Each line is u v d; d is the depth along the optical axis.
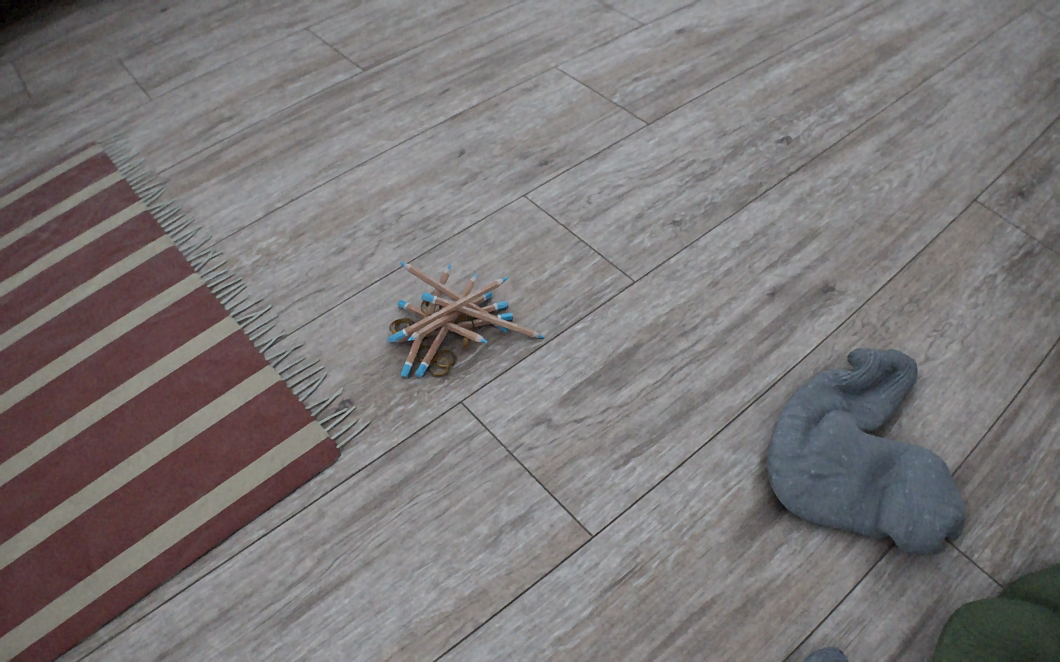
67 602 0.579
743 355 0.723
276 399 0.702
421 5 1.147
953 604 0.563
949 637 0.510
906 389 0.668
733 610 0.574
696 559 0.601
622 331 0.745
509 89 0.996
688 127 0.937
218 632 0.571
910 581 0.578
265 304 0.781
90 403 0.703
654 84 0.995
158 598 0.588
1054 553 0.582
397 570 0.604
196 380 0.718
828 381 0.665
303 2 1.176
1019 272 0.778
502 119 0.956
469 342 0.742
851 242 0.810
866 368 0.656
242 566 0.606
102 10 1.221
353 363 0.731
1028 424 0.661
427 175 0.894
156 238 0.841
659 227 0.830
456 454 0.668
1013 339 0.723
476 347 0.739
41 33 1.190
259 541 0.620
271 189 0.891
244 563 0.608
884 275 0.780
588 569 0.600
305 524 0.630
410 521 0.630
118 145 0.961
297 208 0.868
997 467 0.636
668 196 0.860
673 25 1.089
